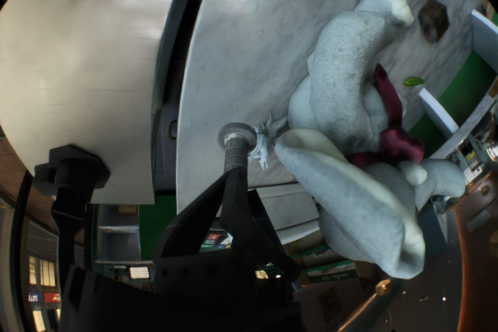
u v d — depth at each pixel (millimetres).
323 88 98
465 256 1147
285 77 152
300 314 94
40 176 217
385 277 2521
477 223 1389
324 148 85
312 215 351
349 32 67
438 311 732
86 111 209
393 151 95
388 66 148
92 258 1069
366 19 56
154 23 148
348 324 1667
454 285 854
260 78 148
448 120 152
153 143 719
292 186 382
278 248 100
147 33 156
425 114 280
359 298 2082
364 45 69
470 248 1138
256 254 52
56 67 109
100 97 204
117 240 1513
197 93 144
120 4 98
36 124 148
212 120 179
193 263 51
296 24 103
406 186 80
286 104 185
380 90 102
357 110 95
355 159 114
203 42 104
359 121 97
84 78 160
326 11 91
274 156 277
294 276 90
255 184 350
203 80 135
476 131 105
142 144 337
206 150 219
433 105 178
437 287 1272
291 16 96
